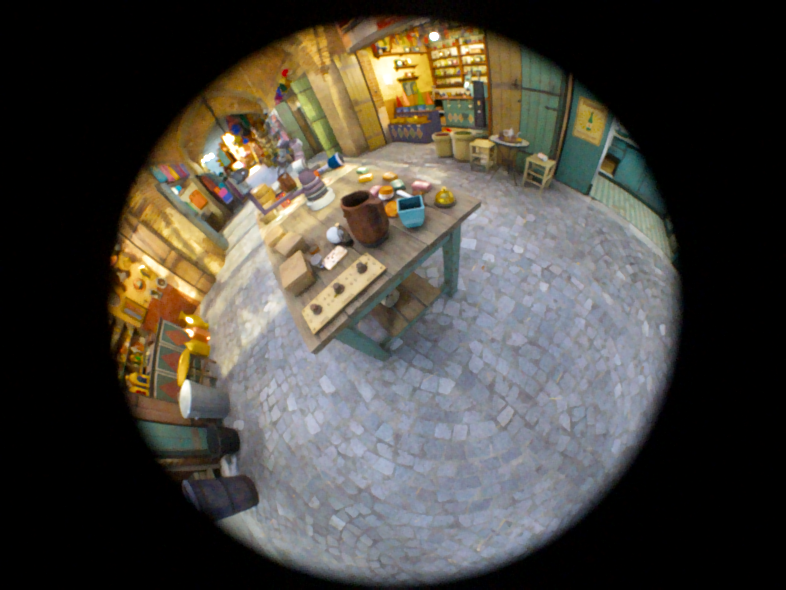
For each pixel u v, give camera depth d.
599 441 0.529
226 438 0.995
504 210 1.571
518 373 0.950
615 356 0.723
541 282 1.156
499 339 1.082
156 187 1.293
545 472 0.594
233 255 2.915
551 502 0.459
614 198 1.255
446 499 0.694
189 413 0.865
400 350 1.230
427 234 0.592
